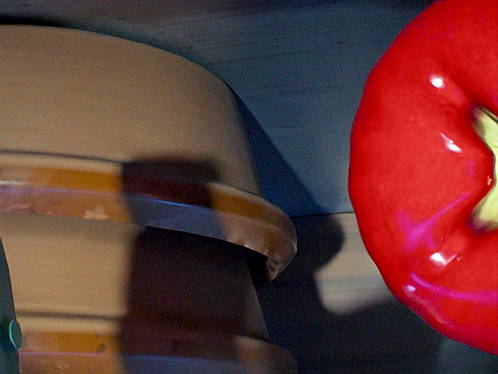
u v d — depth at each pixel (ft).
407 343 1.071
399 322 1.079
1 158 0.582
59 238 0.606
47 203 0.588
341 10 0.640
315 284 1.116
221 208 0.641
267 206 0.680
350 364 1.085
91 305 0.593
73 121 0.621
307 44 0.690
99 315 0.590
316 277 1.117
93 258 0.608
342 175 0.989
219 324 0.650
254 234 0.673
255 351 0.648
